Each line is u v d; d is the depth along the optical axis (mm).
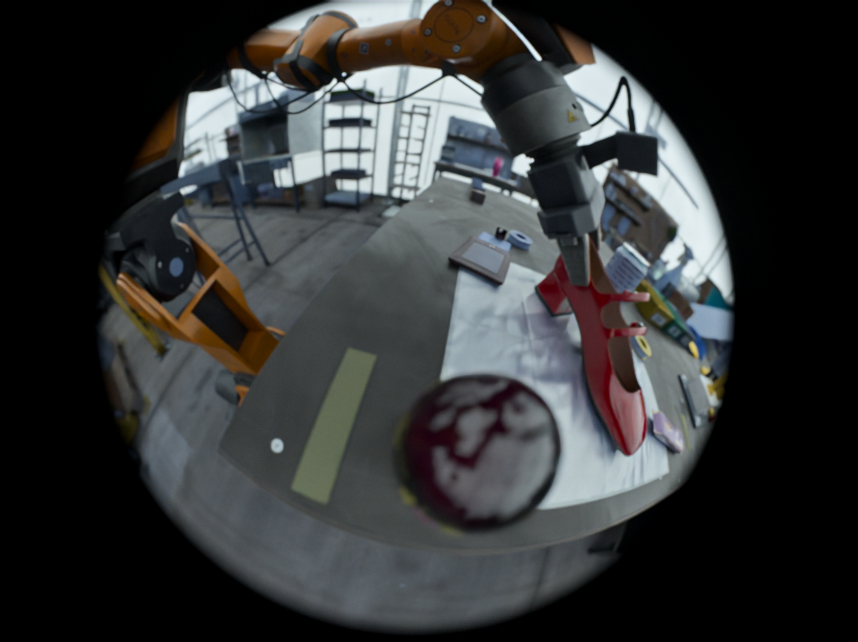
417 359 153
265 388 114
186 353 830
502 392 62
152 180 74
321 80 143
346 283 200
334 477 87
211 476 457
